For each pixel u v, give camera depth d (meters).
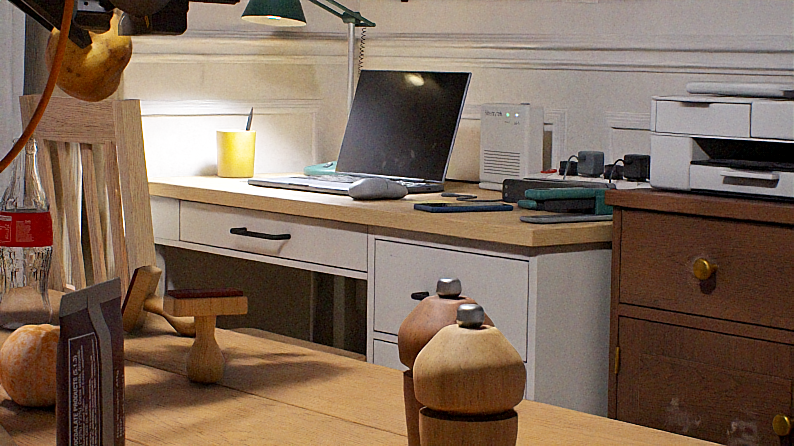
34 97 3.341
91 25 1.450
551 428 1.298
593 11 3.516
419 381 0.814
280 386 1.443
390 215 3.063
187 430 1.274
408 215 3.026
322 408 1.357
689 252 2.752
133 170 3.066
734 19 3.245
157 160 3.788
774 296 2.629
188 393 1.409
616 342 2.880
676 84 3.360
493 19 3.740
